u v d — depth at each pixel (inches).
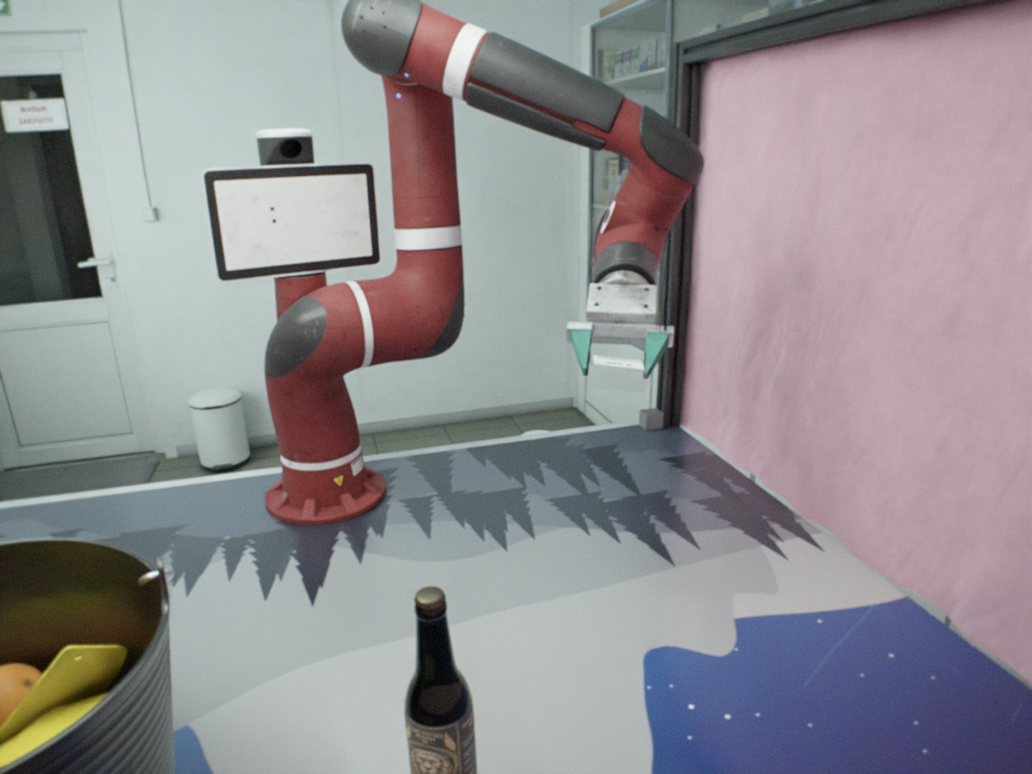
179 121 118.97
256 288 132.11
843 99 35.66
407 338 40.27
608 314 30.44
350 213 40.98
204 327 131.50
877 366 35.66
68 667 22.75
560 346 155.45
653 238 34.17
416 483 47.99
